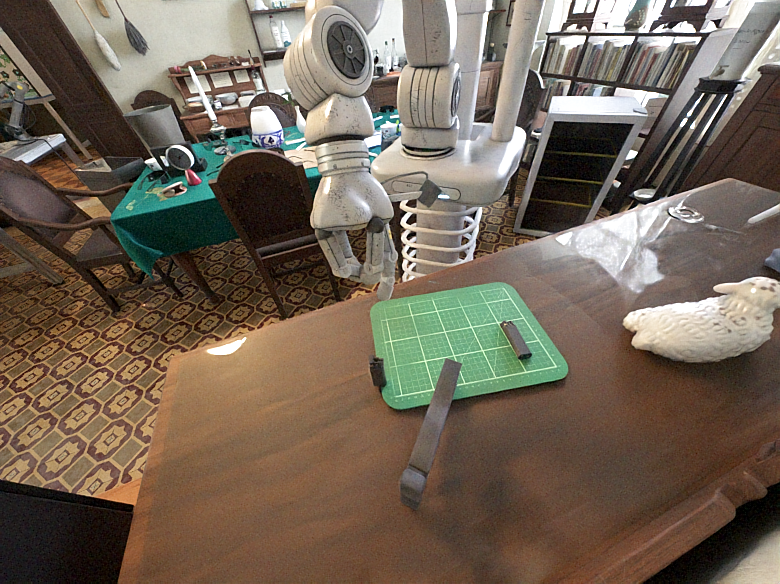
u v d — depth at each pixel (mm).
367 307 557
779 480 284
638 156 2038
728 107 1642
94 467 1210
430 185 302
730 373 410
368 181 293
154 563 307
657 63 1803
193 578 296
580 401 397
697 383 403
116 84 2659
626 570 240
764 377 402
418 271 1105
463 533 306
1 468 1235
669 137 1825
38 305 2018
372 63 272
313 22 232
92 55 2493
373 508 328
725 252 595
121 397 1441
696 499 291
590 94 2229
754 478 292
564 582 263
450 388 359
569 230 693
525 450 359
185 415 425
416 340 483
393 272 376
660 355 419
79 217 1773
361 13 261
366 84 272
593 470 338
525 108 2025
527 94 1998
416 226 981
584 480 332
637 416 378
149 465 379
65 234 1632
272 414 416
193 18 2564
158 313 1867
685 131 1842
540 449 358
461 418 392
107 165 1891
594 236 668
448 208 852
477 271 610
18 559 307
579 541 295
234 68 2741
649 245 629
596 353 449
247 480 358
